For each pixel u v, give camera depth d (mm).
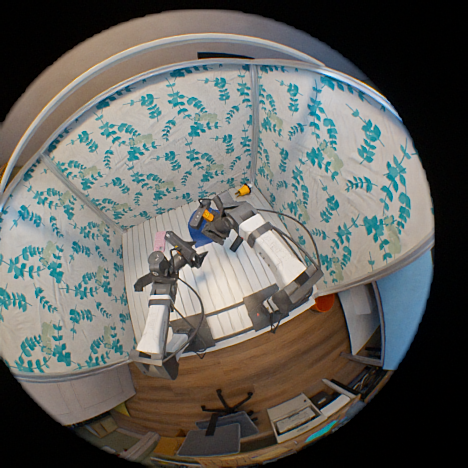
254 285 700
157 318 334
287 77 202
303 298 278
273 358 1003
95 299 529
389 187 110
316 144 324
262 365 993
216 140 649
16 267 163
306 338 1005
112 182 657
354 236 309
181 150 651
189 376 1058
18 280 159
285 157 535
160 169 712
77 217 571
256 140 668
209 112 497
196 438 240
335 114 167
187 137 594
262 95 392
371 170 156
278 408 572
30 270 227
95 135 399
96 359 337
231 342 594
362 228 263
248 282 725
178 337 448
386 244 164
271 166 684
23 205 218
